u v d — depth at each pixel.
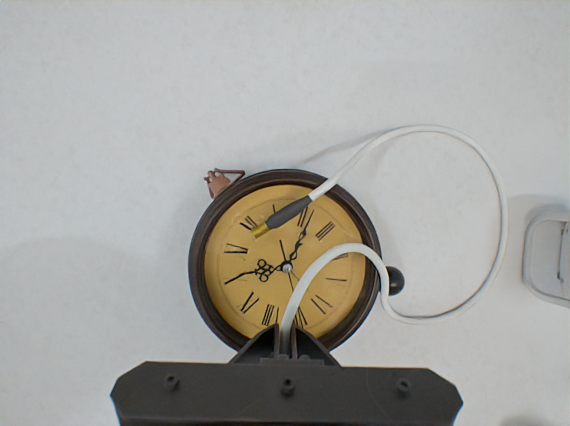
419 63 0.280
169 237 0.270
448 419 0.111
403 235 0.286
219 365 0.126
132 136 0.264
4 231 0.259
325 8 0.272
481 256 0.293
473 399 0.299
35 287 0.263
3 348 0.263
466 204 0.289
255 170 0.273
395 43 0.278
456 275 0.292
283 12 0.269
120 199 0.265
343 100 0.276
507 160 0.291
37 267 0.262
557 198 0.296
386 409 0.113
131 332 0.271
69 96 0.258
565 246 0.286
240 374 0.123
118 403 0.112
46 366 0.266
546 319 0.301
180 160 0.268
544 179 0.294
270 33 0.269
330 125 0.276
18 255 0.261
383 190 0.283
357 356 0.288
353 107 0.277
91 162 0.262
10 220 0.259
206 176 0.270
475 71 0.285
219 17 0.265
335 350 0.286
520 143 0.291
